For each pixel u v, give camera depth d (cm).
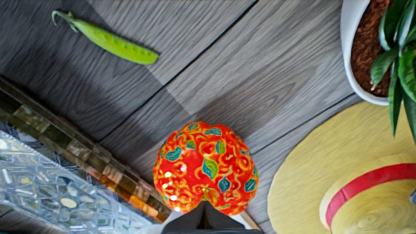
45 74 36.8
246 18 31.4
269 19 31.4
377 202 41.6
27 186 41.3
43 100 39.1
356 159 43.9
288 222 56.4
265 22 31.6
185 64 34.9
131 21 32.1
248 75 35.7
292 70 35.3
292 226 57.3
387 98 29.4
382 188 42.1
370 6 24.1
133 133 42.3
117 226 48.0
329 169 45.6
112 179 42.3
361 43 25.7
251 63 34.7
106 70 35.8
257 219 57.0
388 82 28.2
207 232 16.7
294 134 42.1
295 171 46.5
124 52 33.8
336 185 47.3
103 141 43.5
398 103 25.5
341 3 30.6
